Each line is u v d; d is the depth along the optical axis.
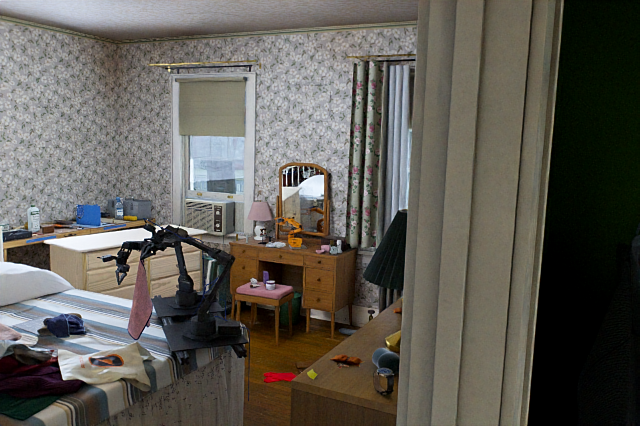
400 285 1.559
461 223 0.759
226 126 5.643
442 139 0.769
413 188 0.802
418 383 0.823
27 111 5.344
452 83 0.744
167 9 4.595
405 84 4.668
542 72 0.711
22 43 5.238
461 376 0.793
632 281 1.108
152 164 6.185
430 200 0.786
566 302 1.351
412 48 4.749
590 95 1.280
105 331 3.053
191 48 5.779
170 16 4.868
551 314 1.369
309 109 5.247
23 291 3.568
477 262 0.765
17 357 2.369
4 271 3.576
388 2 4.131
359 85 4.701
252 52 5.457
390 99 4.745
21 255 5.421
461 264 0.765
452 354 0.784
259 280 5.166
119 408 2.436
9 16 5.086
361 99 4.718
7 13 4.955
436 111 0.768
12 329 2.840
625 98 1.250
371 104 4.674
